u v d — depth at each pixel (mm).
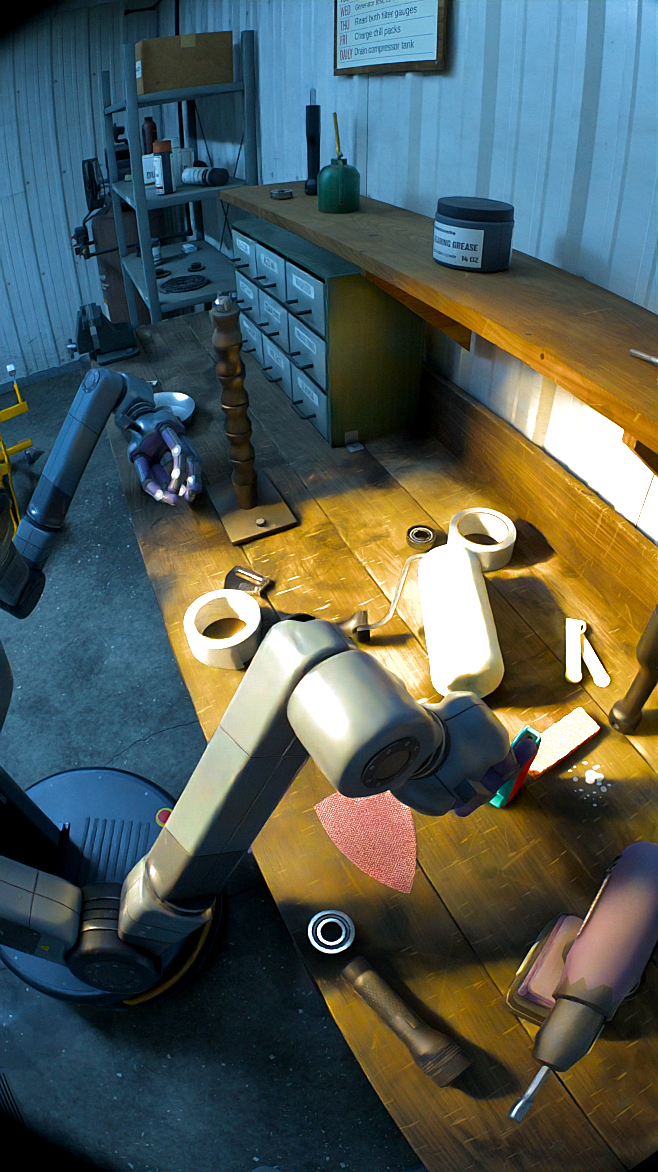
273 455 1217
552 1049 326
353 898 608
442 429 1227
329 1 1012
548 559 1005
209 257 2308
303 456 1213
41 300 3172
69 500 1068
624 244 703
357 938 575
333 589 948
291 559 996
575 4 545
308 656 420
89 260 3186
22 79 2187
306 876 626
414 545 1007
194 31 1882
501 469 1086
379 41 907
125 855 1199
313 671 406
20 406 2189
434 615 809
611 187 673
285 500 1109
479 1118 426
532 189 806
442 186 993
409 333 1139
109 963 499
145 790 1322
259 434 1276
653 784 703
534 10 608
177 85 1413
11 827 995
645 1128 392
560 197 765
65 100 2428
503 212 699
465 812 572
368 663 412
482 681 754
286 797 696
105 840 1221
